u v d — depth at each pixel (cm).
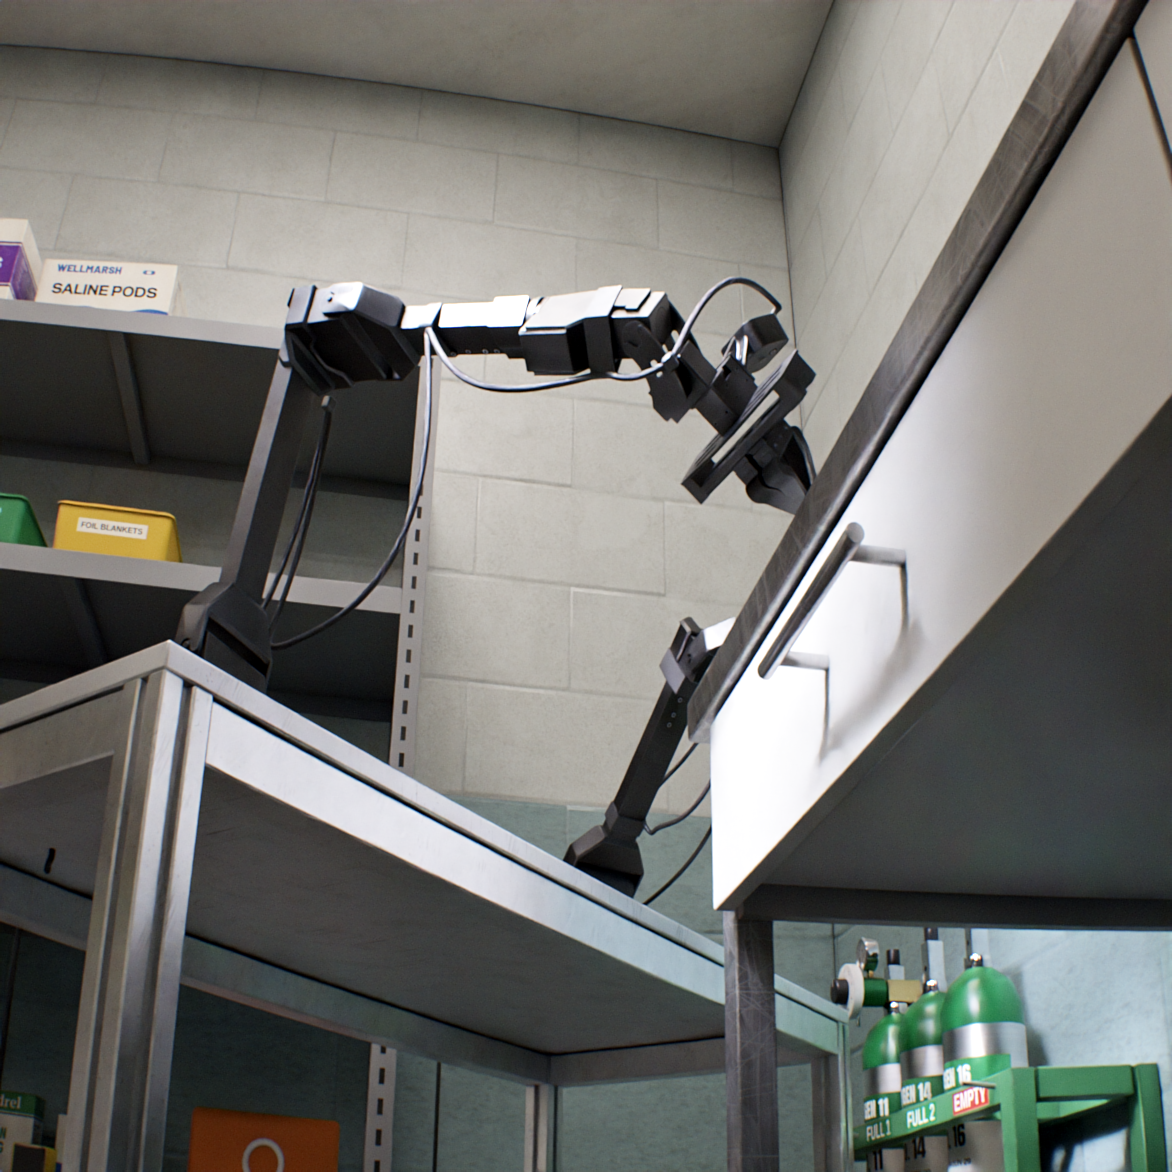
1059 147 55.4
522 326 105.9
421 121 299.7
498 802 235.4
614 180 302.7
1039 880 102.6
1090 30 50.9
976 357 63.0
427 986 137.9
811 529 85.0
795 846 89.5
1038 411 56.0
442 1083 212.9
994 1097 130.2
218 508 249.0
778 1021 135.8
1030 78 180.1
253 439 245.4
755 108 307.2
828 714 80.9
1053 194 55.5
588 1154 212.3
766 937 103.8
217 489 250.6
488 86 303.8
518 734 241.4
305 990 134.9
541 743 241.5
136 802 68.0
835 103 273.4
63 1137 186.2
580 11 284.5
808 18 283.5
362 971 132.9
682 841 238.6
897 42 236.9
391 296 111.8
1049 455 54.7
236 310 268.5
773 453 101.8
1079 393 52.3
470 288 281.7
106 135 282.0
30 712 77.8
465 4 283.3
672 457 273.1
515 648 248.5
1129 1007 137.6
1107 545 57.6
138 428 238.7
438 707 240.7
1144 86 48.0
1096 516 52.4
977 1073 146.7
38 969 207.3
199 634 102.5
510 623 250.5
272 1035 210.9
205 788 75.6
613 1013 147.9
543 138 304.3
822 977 232.5
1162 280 46.2
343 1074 210.5
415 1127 209.1
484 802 234.8
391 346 113.5
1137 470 49.4
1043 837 93.1
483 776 236.8
